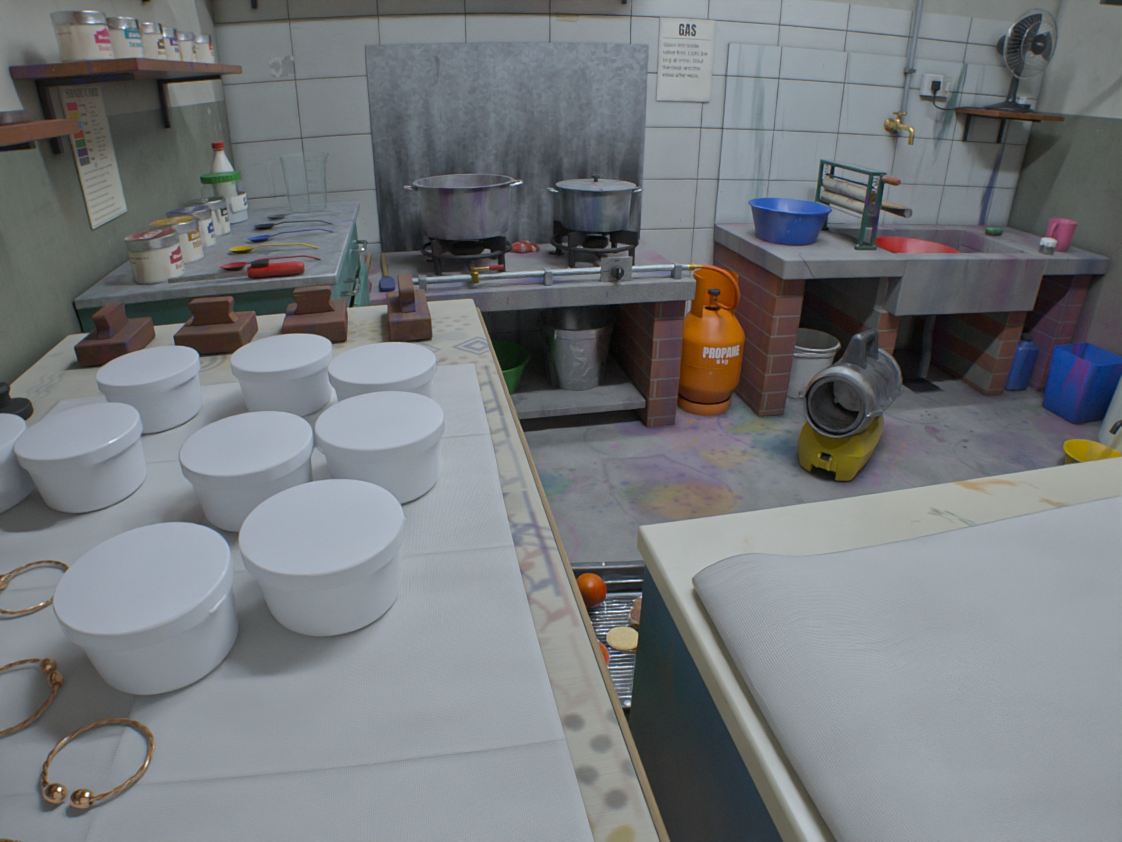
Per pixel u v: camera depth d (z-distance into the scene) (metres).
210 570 0.437
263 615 0.497
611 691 0.468
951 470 2.247
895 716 0.343
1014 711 0.346
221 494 0.558
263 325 1.074
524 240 2.653
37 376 0.908
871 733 0.331
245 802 0.361
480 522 0.605
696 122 2.562
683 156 2.617
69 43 0.960
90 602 0.404
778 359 2.493
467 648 0.473
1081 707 0.345
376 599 0.482
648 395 2.465
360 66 2.246
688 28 2.384
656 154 2.594
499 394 0.839
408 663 0.459
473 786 0.376
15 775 0.366
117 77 1.026
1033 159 2.827
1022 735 0.332
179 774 0.374
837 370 2.068
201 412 0.797
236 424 0.618
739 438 2.448
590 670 0.457
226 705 0.421
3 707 0.408
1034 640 0.392
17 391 0.862
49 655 0.451
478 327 1.051
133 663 0.402
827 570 0.455
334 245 1.388
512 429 0.760
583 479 2.210
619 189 2.212
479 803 0.367
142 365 0.749
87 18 0.955
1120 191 2.450
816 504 0.559
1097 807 0.293
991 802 0.298
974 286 2.455
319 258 1.283
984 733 0.334
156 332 1.059
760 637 0.400
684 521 0.540
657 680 0.531
